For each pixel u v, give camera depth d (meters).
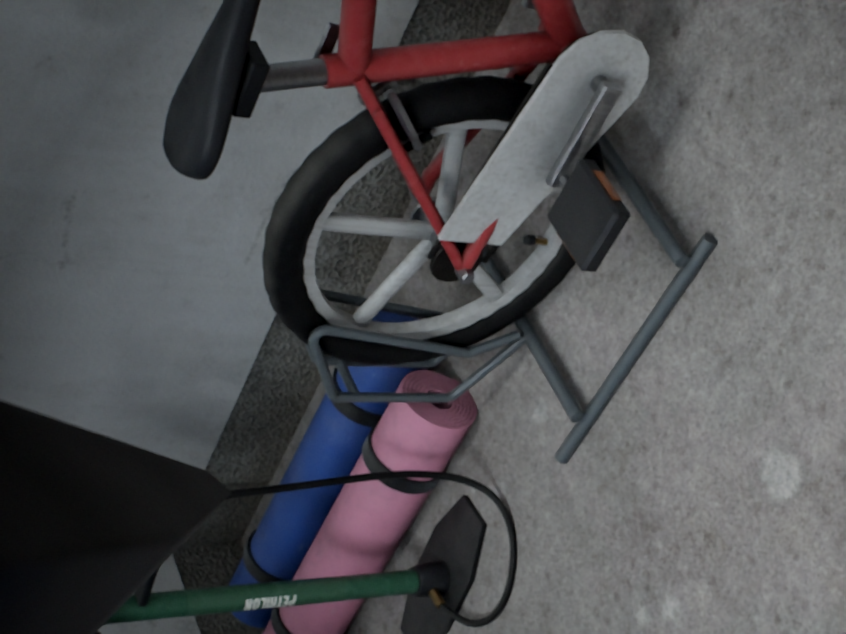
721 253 1.489
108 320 1.873
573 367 1.690
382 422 1.833
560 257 1.646
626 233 1.608
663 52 1.553
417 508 1.907
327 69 1.284
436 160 1.533
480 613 1.856
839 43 1.357
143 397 2.020
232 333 2.001
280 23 1.634
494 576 1.829
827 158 1.372
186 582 2.304
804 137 1.395
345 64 1.289
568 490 1.703
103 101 1.607
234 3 1.187
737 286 1.472
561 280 1.673
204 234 1.833
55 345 1.865
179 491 0.056
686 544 1.543
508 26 1.776
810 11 1.385
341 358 1.605
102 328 1.879
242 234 1.863
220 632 2.268
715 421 1.503
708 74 1.498
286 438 2.254
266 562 2.117
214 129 1.240
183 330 1.952
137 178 1.713
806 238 1.396
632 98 1.422
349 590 1.807
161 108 1.650
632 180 1.554
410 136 1.361
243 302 1.963
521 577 1.783
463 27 1.768
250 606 1.721
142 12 1.542
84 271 1.789
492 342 1.687
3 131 1.578
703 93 1.505
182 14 1.566
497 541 1.822
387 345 1.627
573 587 1.700
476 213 1.447
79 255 1.765
